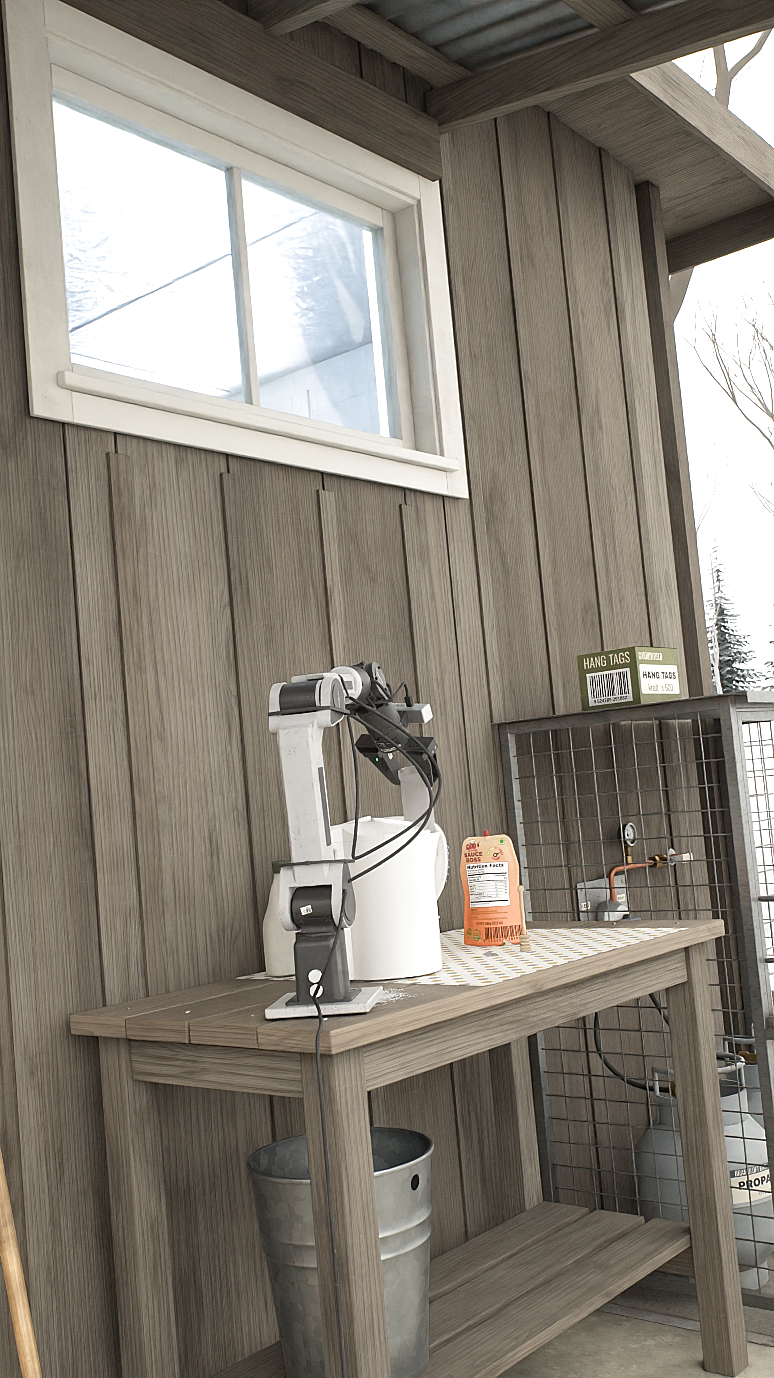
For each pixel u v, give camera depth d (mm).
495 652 2968
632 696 2804
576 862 3121
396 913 2023
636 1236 2422
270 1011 1739
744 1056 3110
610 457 3488
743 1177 2676
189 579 2301
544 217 3372
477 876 2381
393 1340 1885
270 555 2462
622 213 3703
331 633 2556
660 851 3445
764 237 4025
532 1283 2240
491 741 2929
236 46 2486
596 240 3569
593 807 3220
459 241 3064
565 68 2768
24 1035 1939
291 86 2595
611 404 3525
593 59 2724
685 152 3695
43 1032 1972
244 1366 2008
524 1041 2694
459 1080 2693
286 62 2592
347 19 2689
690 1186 2403
